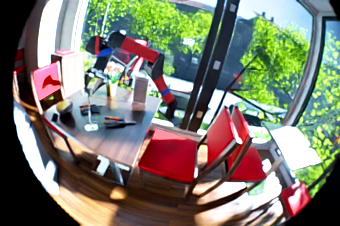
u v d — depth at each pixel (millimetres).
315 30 952
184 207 734
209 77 1385
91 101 704
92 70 353
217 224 555
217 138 710
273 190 871
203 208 739
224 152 553
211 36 1230
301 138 865
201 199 840
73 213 247
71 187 476
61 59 923
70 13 1115
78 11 1127
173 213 655
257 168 778
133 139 555
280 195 497
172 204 747
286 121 1526
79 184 561
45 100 1174
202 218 628
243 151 600
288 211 287
